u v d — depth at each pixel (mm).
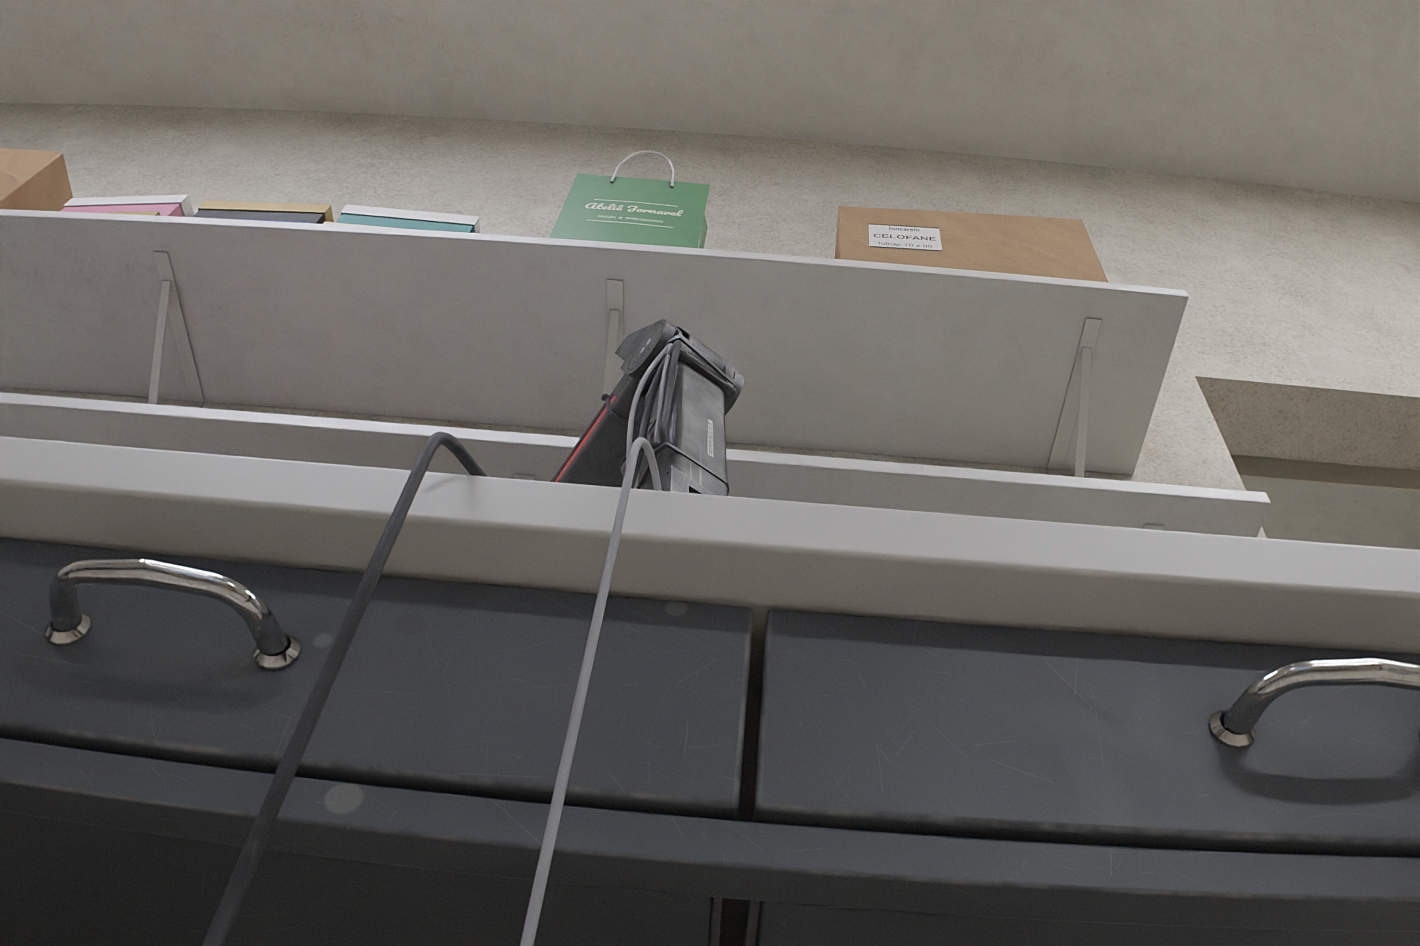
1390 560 535
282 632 494
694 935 518
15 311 1648
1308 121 2529
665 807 454
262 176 2381
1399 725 494
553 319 1601
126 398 1728
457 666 500
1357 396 1927
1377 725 494
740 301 1564
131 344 1671
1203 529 1240
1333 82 2469
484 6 2512
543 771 458
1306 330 2079
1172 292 1517
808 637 524
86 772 446
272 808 361
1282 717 496
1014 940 505
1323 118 2521
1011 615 538
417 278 1575
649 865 436
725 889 443
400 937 539
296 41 2581
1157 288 1523
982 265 1562
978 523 543
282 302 1611
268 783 450
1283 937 495
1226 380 1928
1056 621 539
